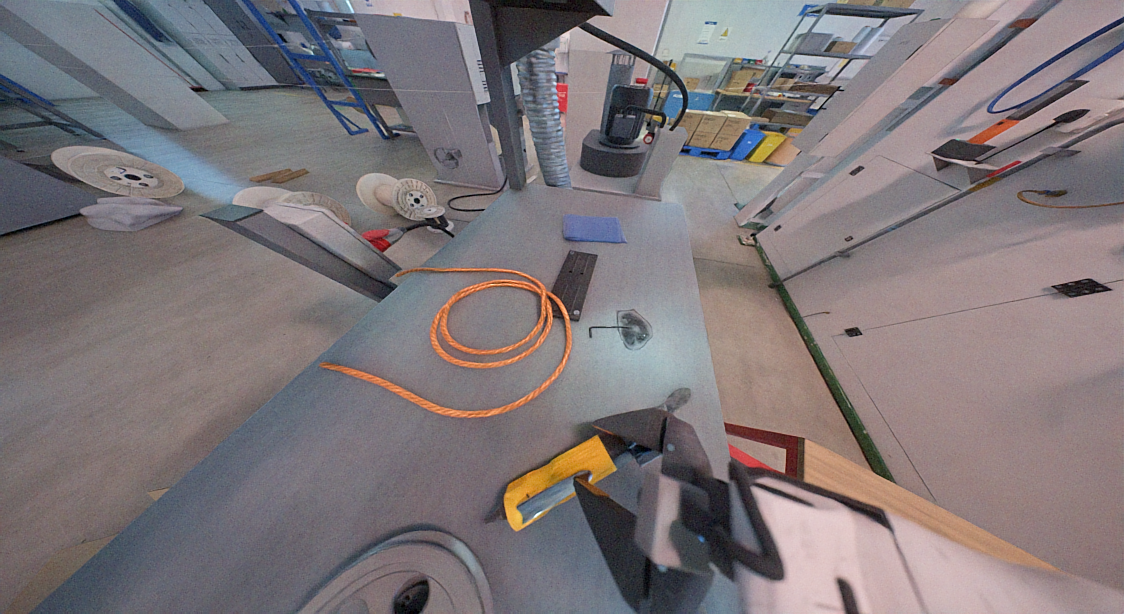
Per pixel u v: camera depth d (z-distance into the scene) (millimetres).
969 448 675
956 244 816
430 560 164
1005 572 82
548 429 270
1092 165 622
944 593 78
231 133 2909
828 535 90
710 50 4086
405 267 1434
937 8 3293
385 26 1305
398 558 164
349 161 2535
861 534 97
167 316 1096
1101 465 512
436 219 1626
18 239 1383
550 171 719
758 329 1276
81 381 883
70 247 1365
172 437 784
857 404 951
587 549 207
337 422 262
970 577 81
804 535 85
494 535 209
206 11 4092
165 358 962
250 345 1024
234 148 2577
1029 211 694
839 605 76
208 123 3037
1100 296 564
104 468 721
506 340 348
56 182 1453
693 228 2007
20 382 867
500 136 569
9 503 658
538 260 485
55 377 887
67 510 656
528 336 347
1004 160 768
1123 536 476
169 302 1150
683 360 345
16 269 1228
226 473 226
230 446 241
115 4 3536
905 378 841
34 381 873
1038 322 630
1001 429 636
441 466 241
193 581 182
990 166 783
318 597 151
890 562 87
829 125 1241
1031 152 721
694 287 458
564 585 192
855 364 996
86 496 677
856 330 1022
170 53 4044
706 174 3011
